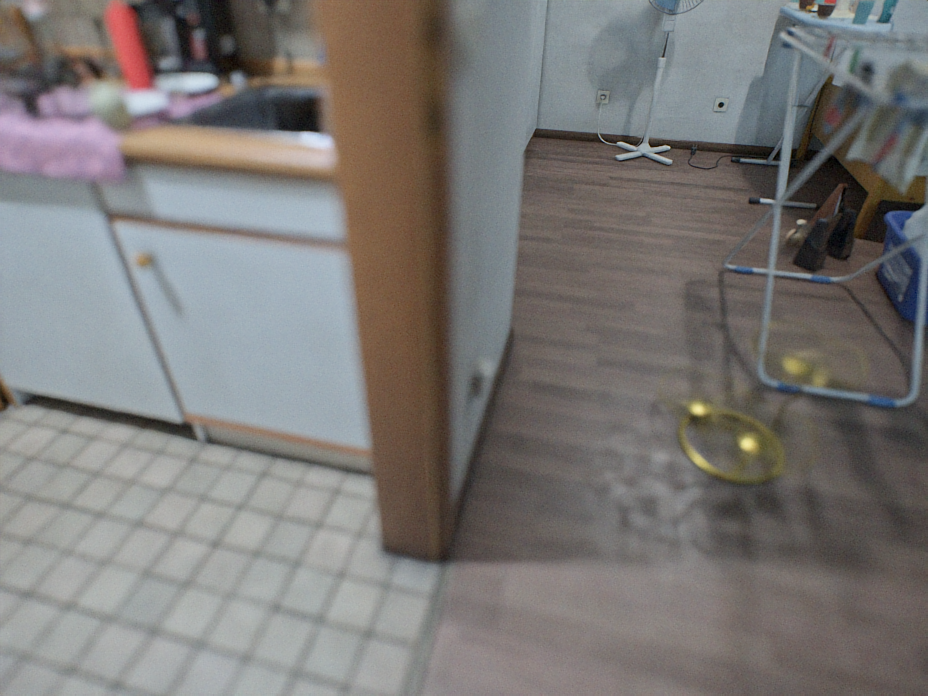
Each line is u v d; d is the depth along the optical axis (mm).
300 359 1248
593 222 2825
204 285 1191
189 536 1325
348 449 1389
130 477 1466
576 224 2803
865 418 1679
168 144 1001
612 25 3535
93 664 1090
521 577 1248
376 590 1220
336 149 747
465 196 957
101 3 1493
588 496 1432
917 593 1228
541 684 1069
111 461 1510
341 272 1082
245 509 1388
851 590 1232
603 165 3544
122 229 1157
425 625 1160
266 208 1040
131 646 1118
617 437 1604
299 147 980
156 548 1297
